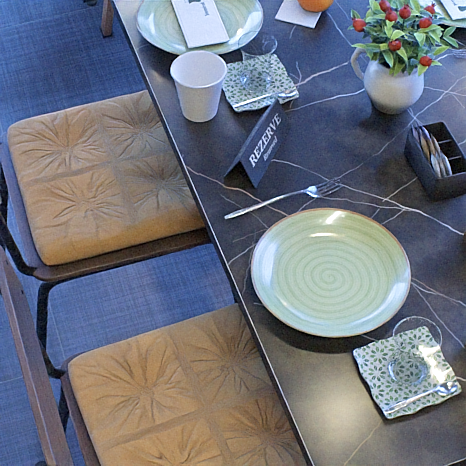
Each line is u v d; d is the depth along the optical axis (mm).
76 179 1893
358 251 1466
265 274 1429
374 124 1641
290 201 1534
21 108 2704
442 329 1389
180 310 2294
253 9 1796
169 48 1728
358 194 1544
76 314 2284
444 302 1418
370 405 1313
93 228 1818
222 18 1797
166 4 1818
